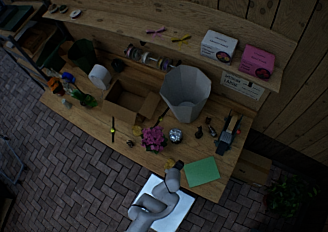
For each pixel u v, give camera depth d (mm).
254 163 2004
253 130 1771
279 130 1524
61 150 2601
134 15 1222
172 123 1606
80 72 1930
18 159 2455
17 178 2341
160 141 1325
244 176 1968
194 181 1403
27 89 3145
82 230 2145
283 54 877
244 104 1473
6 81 3353
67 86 1340
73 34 1874
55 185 2410
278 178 2126
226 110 1595
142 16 1197
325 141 1233
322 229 1254
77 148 2587
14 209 2301
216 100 1604
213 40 959
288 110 1247
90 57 1646
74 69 1959
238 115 1566
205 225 2045
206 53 1014
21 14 1502
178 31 1136
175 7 1005
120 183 2350
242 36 944
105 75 1664
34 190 2404
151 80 1784
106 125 1666
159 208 1170
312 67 832
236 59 1016
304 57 820
